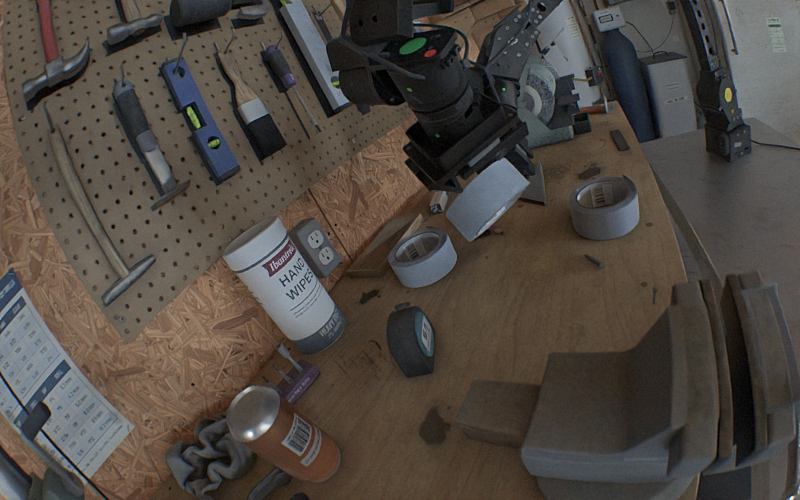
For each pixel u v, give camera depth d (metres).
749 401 0.060
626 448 0.104
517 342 0.320
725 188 0.386
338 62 0.259
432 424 0.272
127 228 0.319
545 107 0.653
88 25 0.239
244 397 0.242
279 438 0.212
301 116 0.597
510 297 0.388
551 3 0.370
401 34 0.192
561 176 0.607
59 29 0.193
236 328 0.457
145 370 0.314
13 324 0.144
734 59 0.922
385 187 0.815
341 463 0.261
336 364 0.415
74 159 0.252
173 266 0.371
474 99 0.257
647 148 0.654
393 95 0.263
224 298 0.451
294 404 0.368
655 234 0.338
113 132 0.304
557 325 0.312
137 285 0.320
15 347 0.136
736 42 0.860
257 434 0.201
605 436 0.122
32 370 0.152
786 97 0.761
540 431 0.147
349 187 0.715
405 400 0.314
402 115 0.876
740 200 0.341
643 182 0.445
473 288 0.440
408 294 0.499
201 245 0.412
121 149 0.316
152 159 0.326
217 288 0.444
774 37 0.645
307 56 0.583
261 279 0.397
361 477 0.238
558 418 0.148
